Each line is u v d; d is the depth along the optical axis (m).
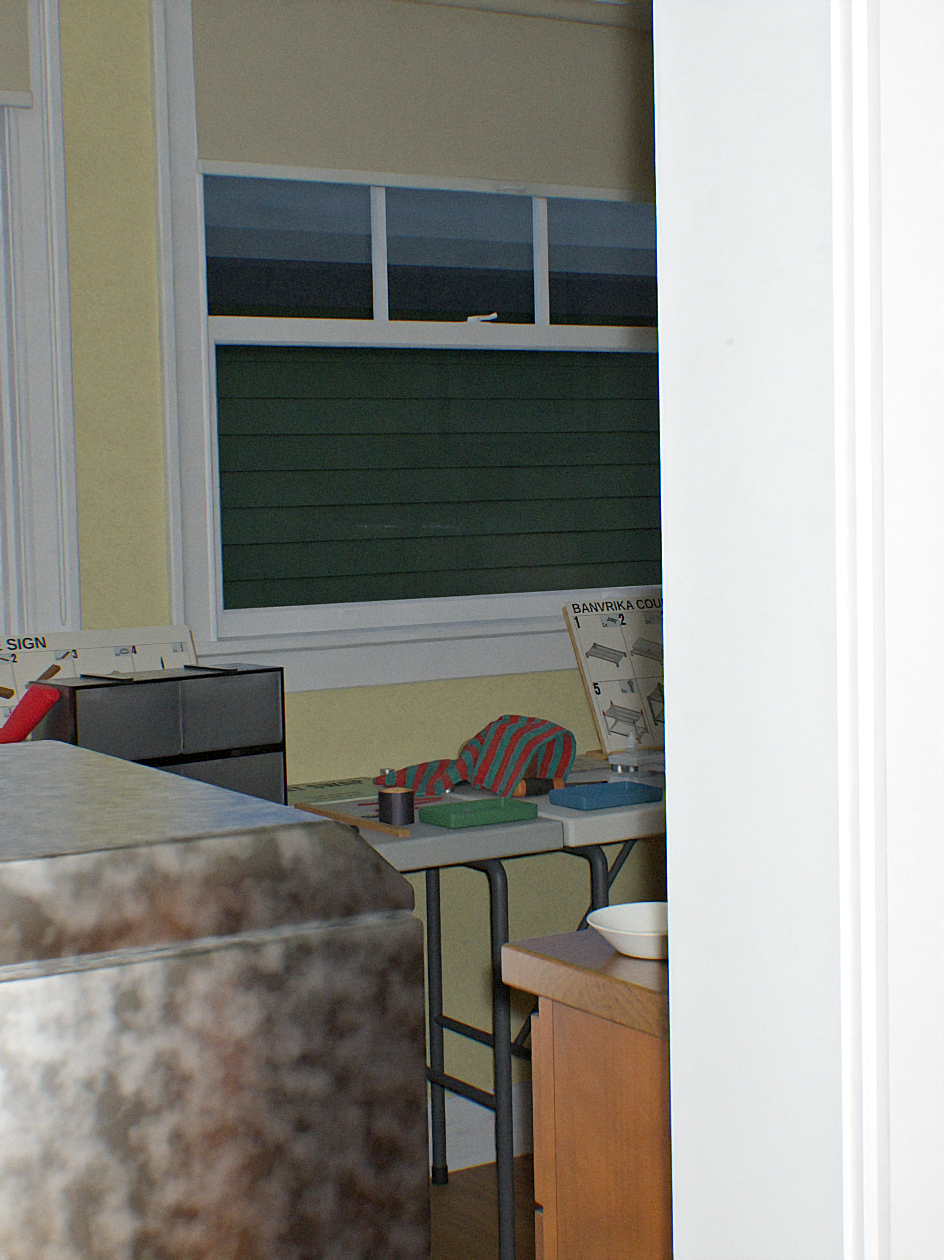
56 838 1.702
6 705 3.196
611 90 3.836
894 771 0.911
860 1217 0.919
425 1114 1.810
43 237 3.283
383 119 3.577
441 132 3.641
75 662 3.281
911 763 0.915
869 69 0.882
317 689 3.589
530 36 3.739
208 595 3.472
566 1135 1.516
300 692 3.587
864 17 0.879
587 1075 1.489
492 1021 3.837
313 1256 1.760
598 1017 1.473
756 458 0.943
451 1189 3.683
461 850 3.050
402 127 3.598
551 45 3.762
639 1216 1.445
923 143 0.900
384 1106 1.788
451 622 3.810
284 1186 1.742
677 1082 1.020
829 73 0.889
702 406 0.974
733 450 0.957
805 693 0.924
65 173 3.295
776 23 0.915
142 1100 1.673
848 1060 0.920
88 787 1.990
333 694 3.623
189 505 3.441
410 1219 1.807
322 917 1.764
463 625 3.723
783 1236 0.959
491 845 3.078
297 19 3.483
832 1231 0.930
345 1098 1.768
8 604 3.335
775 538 0.935
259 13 3.445
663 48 0.983
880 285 0.892
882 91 0.889
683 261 0.980
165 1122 1.684
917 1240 0.930
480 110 3.683
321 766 3.617
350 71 3.538
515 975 1.543
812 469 0.912
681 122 0.975
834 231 0.893
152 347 3.409
